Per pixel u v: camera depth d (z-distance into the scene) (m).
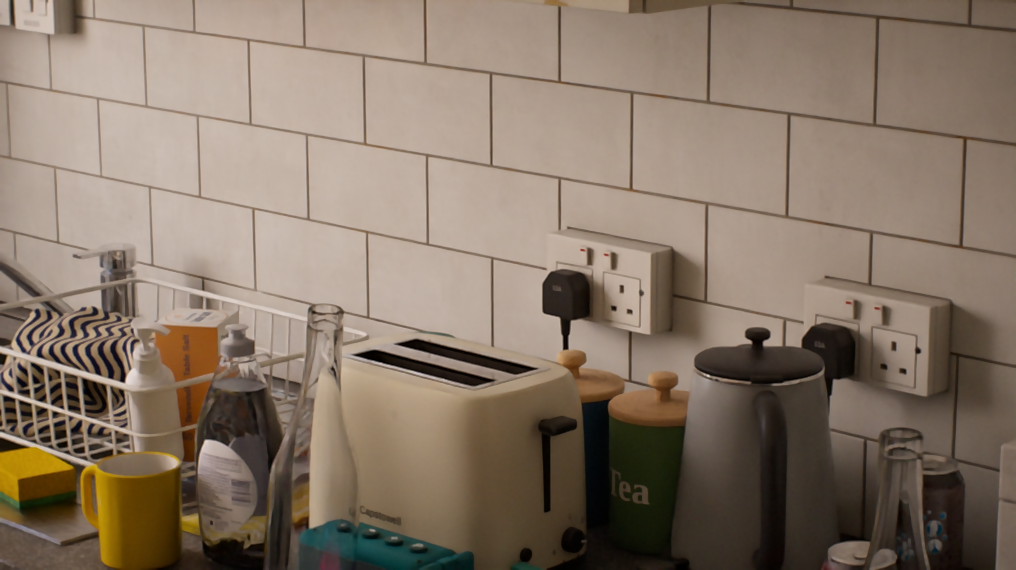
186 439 2.598
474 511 2.242
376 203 2.830
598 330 2.619
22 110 3.292
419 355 2.367
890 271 2.339
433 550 2.190
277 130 2.933
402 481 2.288
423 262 2.792
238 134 2.984
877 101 2.316
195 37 3.010
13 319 3.298
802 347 2.353
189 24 3.014
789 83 2.385
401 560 2.170
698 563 2.234
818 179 2.380
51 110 3.246
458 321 2.768
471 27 2.675
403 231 2.806
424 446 2.261
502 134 2.670
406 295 2.821
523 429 2.247
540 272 2.665
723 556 2.217
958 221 2.275
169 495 2.333
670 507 2.361
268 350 2.837
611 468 2.391
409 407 2.269
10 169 3.335
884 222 2.334
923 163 2.292
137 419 2.528
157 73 3.074
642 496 2.363
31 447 2.617
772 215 2.430
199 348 2.572
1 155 3.347
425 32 2.729
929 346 2.282
